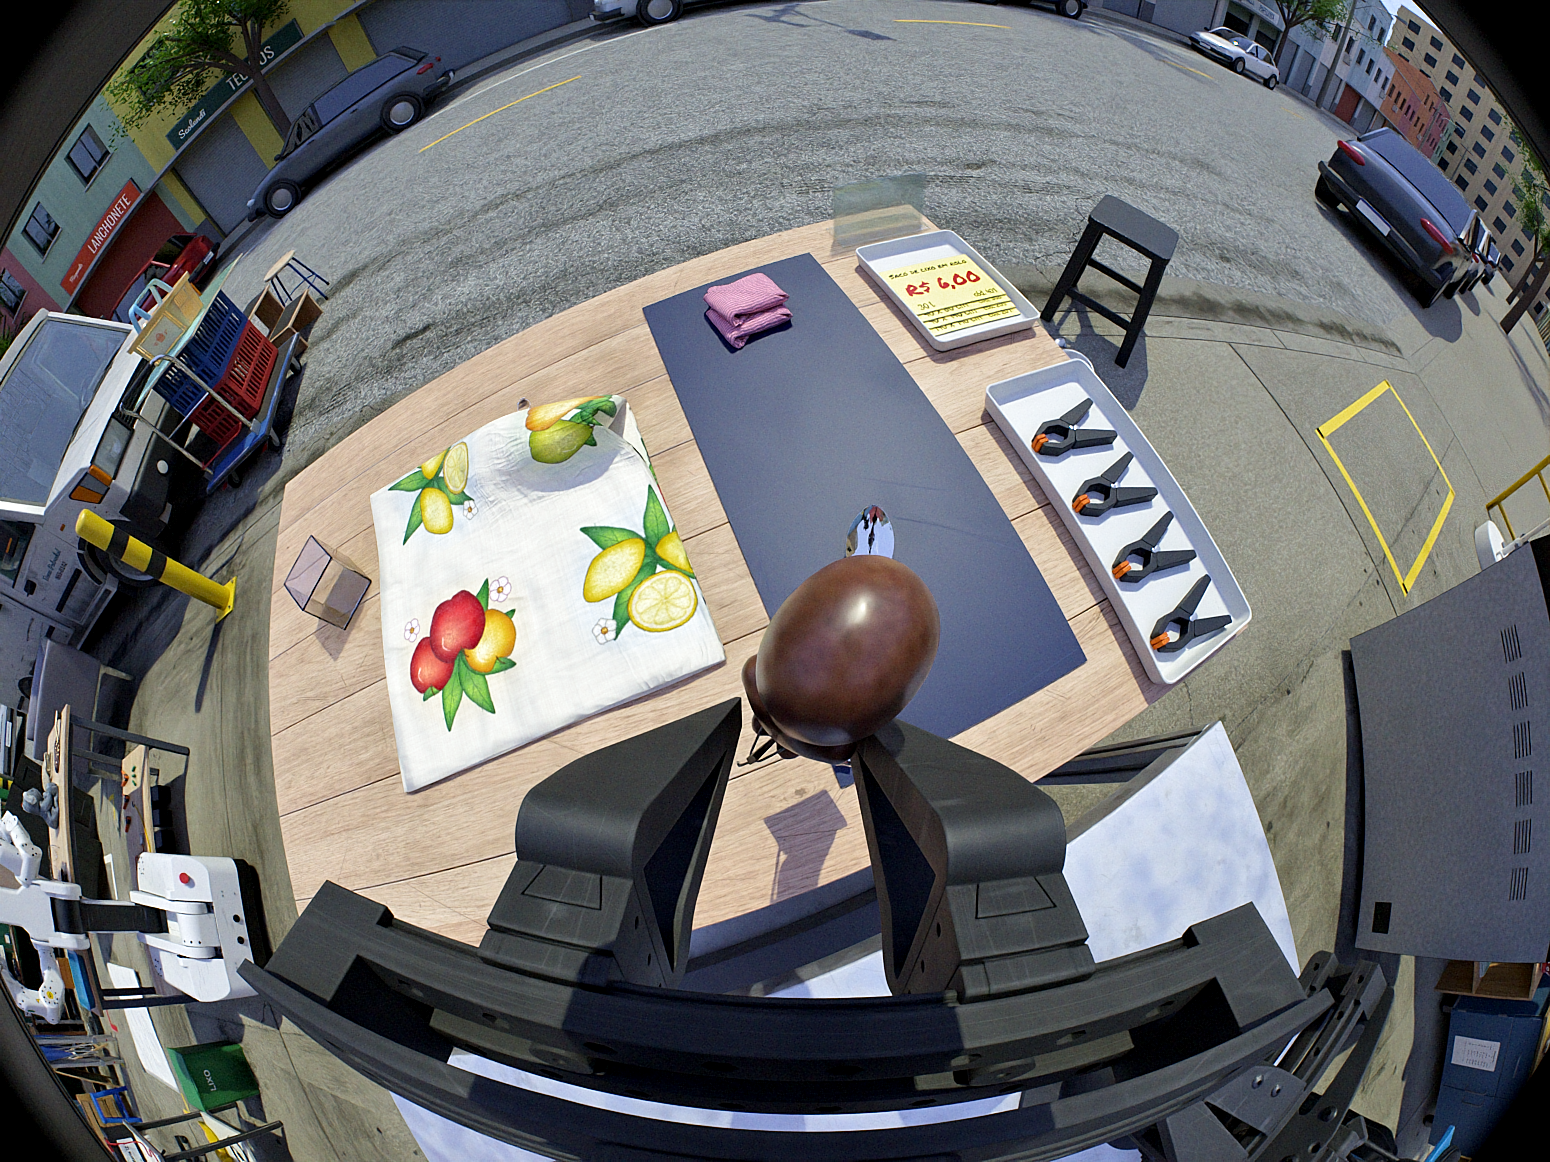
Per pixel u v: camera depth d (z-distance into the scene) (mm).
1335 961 76
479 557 525
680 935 88
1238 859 317
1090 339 1486
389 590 523
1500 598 334
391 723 472
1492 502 886
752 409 556
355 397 1836
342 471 628
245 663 1401
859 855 391
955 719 419
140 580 1558
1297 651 1021
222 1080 562
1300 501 1181
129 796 971
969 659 436
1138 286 1371
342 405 1837
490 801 434
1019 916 56
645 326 635
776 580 481
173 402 1288
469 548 531
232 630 1472
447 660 484
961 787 76
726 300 575
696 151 2260
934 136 2156
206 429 1538
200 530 1774
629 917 62
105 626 1760
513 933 55
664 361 600
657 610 479
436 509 553
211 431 1569
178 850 1116
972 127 2213
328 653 515
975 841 63
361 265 2473
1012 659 431
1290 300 1557
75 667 1024
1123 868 341
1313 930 705
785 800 414
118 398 1041
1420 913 390
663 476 541
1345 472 1190
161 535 1495
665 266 1814
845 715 72
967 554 470
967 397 540
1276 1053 69
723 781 123
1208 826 337
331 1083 785
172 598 1641
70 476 809
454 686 472
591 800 71
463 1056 322
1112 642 426
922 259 633
